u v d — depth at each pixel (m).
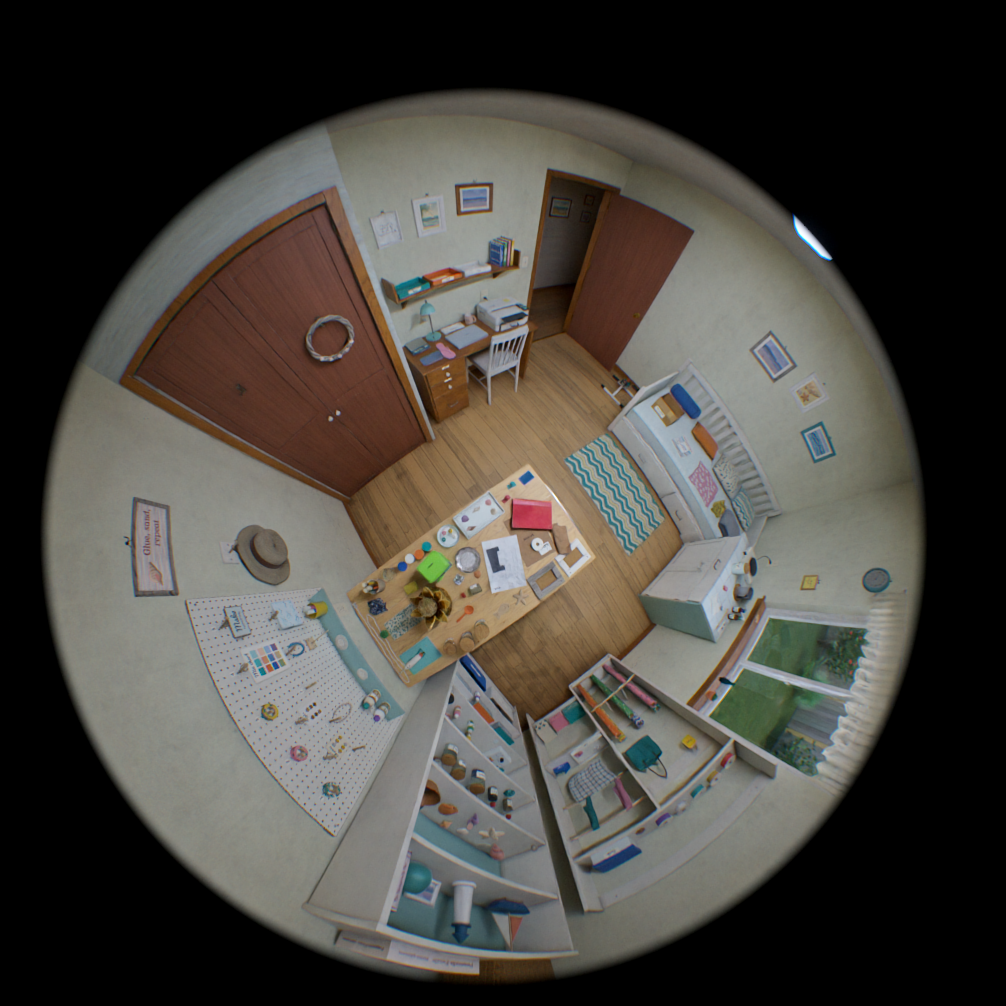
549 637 1.949
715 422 1.573
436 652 1.213
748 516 1.470
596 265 1.273
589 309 1.831
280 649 0.566
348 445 1.523
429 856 0.244
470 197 0.494
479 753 0.825
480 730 1.129
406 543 2.058
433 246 0.803
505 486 1.337
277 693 0.462
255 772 0.223
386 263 0.787
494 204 0.580
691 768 0.534
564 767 1.024
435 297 1.237
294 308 0.491
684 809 0.343
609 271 1.235
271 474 1.079
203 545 0.456
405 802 0.374
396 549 2.051
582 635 1.948
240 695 0.337
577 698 1.555
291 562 0.942
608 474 2.143
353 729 0.634
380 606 1.237
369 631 1.228
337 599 1.160
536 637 1.950
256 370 0.593
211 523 0.523
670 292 1.021
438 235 0.731
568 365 2.339
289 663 0.588
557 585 1.249
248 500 0.796
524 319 1.512
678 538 2.062
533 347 2.376
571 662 1.915
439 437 2.192
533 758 1.358
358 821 0.310
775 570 0.974
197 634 0.304
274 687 0.467
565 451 2.174
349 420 1.319
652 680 1.338
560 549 1.259
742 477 1.542
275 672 0.489
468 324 1.562
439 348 1.493
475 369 2.315
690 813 0.320
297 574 0.943
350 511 2.092
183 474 0.415
